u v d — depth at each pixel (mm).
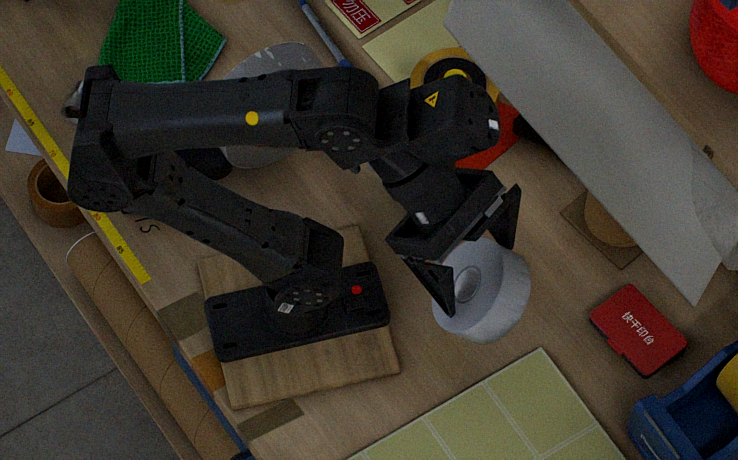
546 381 2107
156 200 1894
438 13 2350
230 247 1971
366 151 1778
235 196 1965
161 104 1801
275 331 2119
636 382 2113
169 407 2750
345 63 2303
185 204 1916
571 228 2207
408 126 1795
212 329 2123
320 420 2092
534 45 1970
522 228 2207
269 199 2226
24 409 2973
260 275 2009
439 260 1838
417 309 2157
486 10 2011
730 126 1717
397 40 2331
